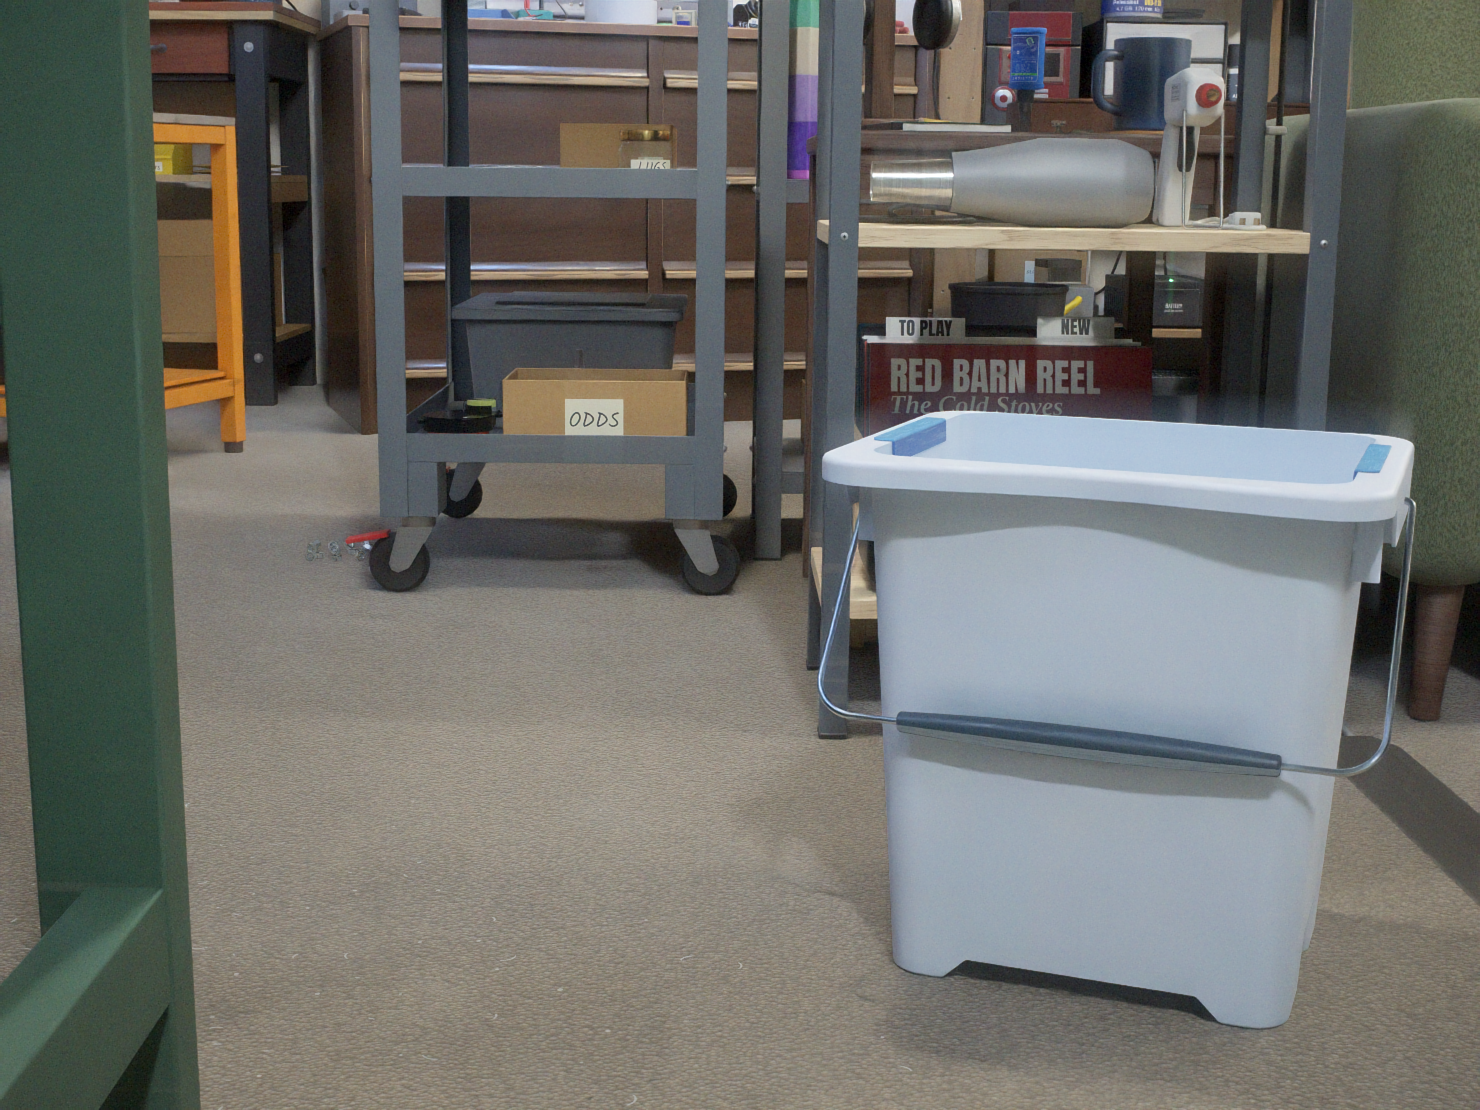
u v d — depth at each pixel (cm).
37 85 83.4
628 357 250.7
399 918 130.5
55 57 83.2
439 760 166.0
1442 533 174.1
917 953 121.7
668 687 190.8
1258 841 111.1
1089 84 420.4
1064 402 212.2
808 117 247.8
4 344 85.7
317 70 451.1
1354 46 225.1
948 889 119.6
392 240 220.6
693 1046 111.7
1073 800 114.8
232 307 342.0
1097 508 109.5
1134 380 212.4
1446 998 119.1
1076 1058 110.6
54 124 83.8
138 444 86.6
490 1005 116.9
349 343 382.9
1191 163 175.4
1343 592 107.8
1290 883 111.7
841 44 161.6
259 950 124.7
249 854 142.4
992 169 167.4
